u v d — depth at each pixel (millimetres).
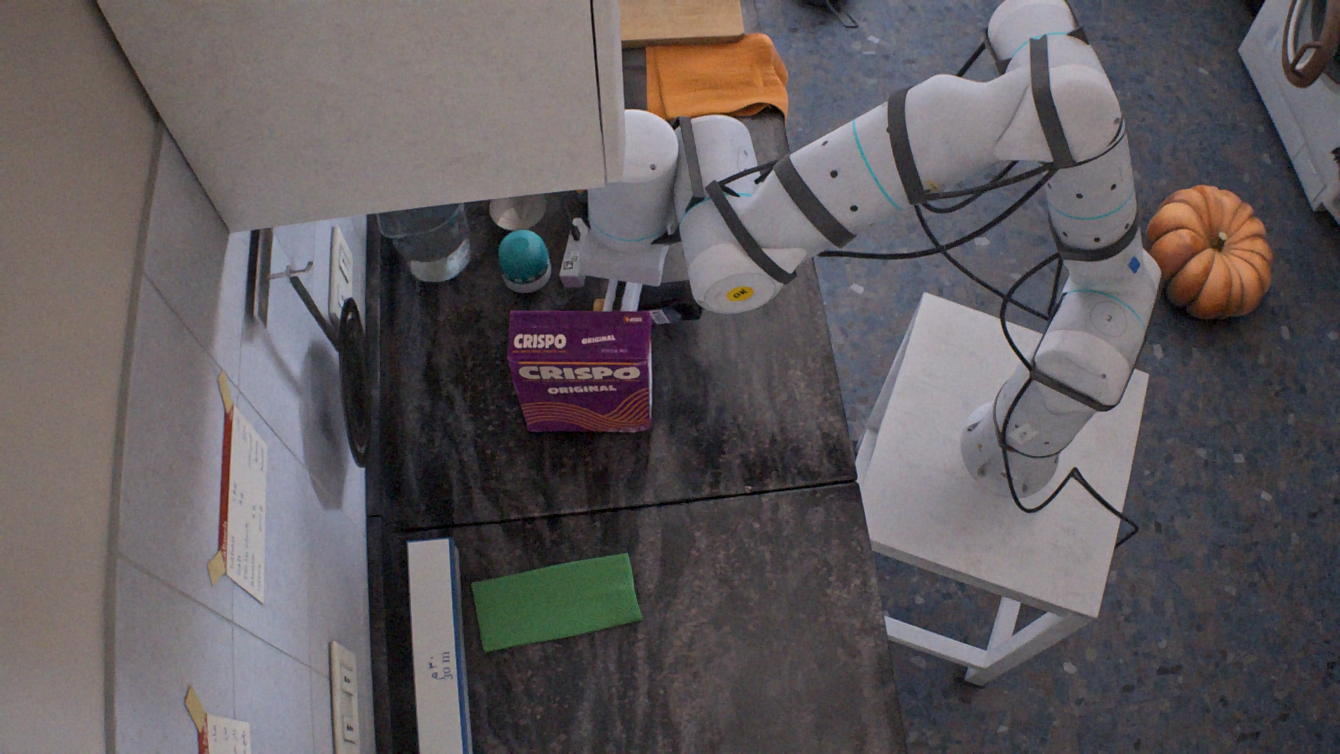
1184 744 2051
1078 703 2099
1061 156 954
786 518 1342
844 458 1376
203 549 743
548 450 1379
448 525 1338
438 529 1334
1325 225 2626
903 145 993
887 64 2815
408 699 1241
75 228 596
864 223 1060
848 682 1254
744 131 1186
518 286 1456
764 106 1600
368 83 734
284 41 680
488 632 1269
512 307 1467
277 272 1010
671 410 1404
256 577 849
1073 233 1145
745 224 1083
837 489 1358
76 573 554
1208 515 2273
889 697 1245
